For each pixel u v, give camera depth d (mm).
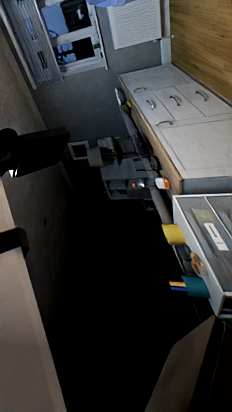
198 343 52
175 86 1870
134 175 3086
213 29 1504
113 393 2686
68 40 2652
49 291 2102
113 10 2085
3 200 57
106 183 3257
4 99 2244
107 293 3534
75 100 2934
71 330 2385
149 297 3328
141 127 1791
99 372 2855
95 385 2676
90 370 2642
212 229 901
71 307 2569
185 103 1632
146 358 2835
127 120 2185
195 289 900
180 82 1898
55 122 3228
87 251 4141
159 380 55
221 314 865
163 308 3177
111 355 2955
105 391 2718
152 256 3765
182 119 1496
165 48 2325
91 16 2356
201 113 1486
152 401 51
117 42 2254
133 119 2116
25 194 2143
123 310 3299
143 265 3697
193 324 2952
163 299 3259
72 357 2225
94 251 4134
